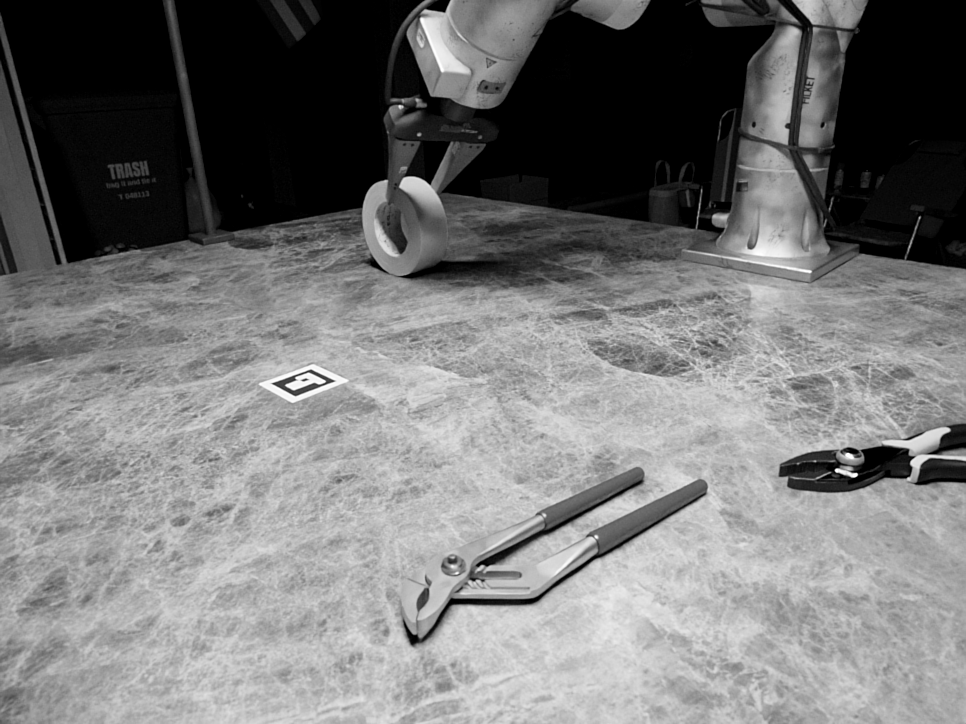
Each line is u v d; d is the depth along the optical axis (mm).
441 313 828
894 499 455
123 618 370
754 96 921
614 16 764
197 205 4928
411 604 354
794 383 624
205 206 1200
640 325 773
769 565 398
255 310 856
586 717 307
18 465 522
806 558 403
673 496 445
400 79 4267
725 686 321
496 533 410
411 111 790
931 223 3266
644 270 981
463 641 351
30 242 2436
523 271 991
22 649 351
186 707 317
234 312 851
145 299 911
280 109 5598
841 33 857
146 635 359
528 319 801
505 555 412
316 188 6925
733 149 4318
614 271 980
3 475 509
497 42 684
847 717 303
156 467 515
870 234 3569
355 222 1348
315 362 696
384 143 4500
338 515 454
